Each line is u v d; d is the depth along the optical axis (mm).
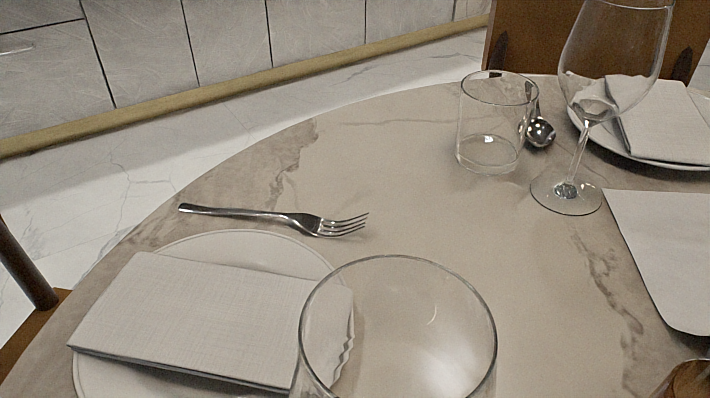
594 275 465
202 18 1965
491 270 470
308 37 2258
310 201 546
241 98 2258
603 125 645
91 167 1866
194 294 414
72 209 1687
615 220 522
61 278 1457
